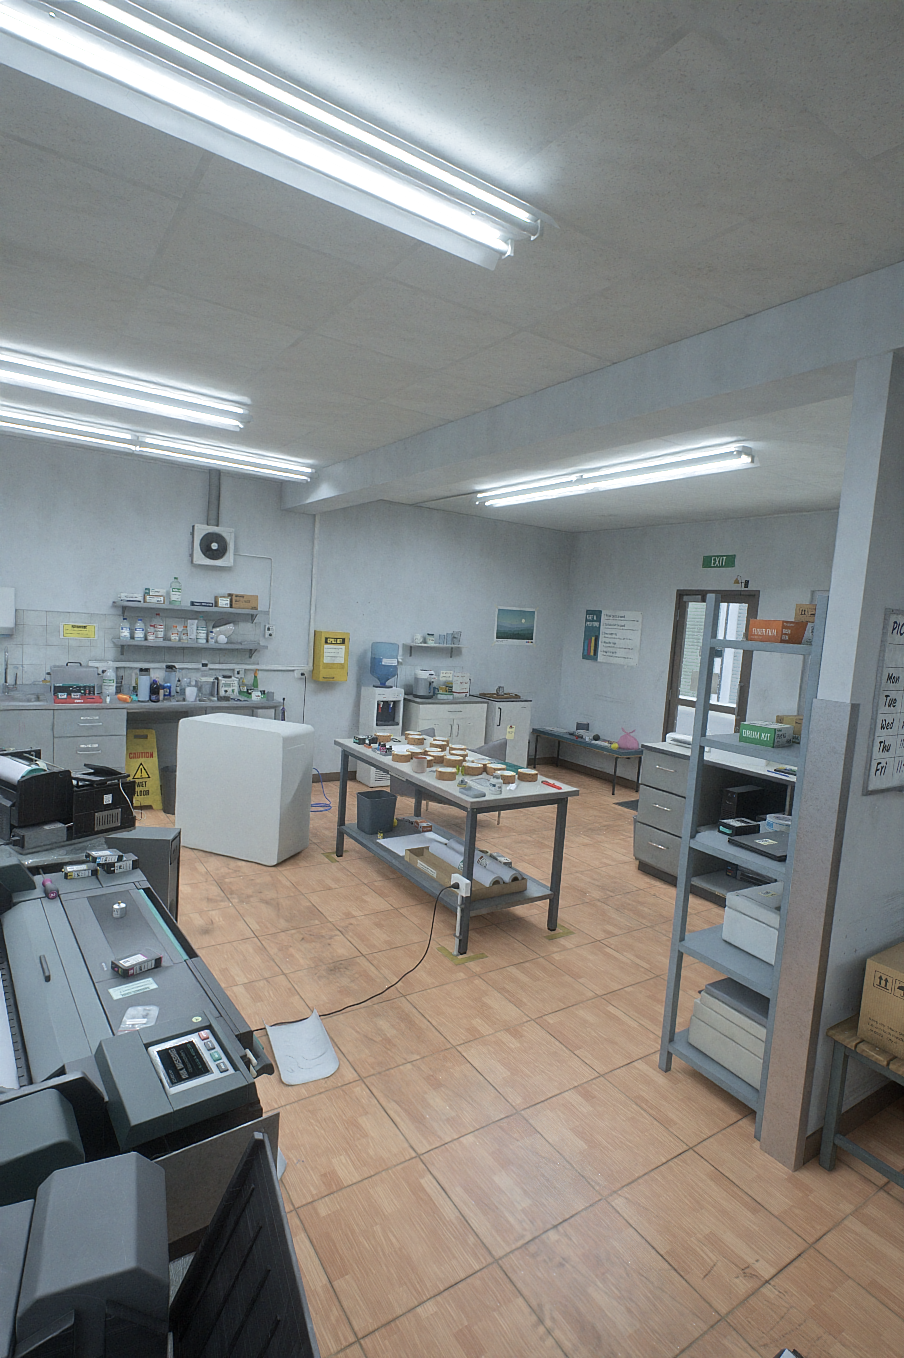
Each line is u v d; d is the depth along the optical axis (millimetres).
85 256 2225
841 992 2228
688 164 1587
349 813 5666
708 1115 2403
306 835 4668
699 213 1769
